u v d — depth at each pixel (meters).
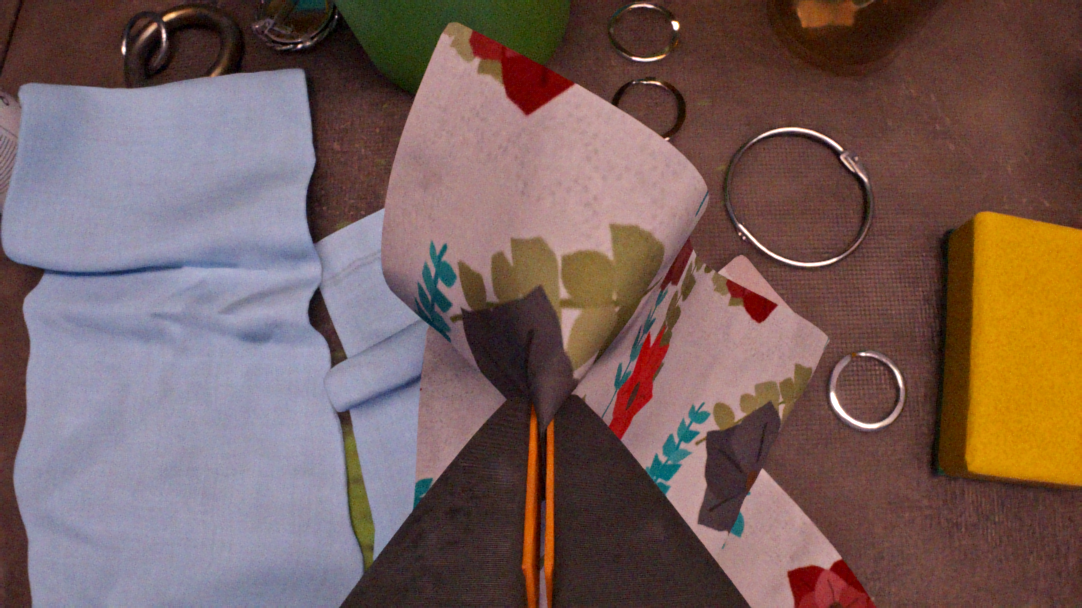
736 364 0.244
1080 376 0.245
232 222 0.289
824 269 0.294
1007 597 0.257
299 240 0.291
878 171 0.303
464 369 0.270
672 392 0.226
